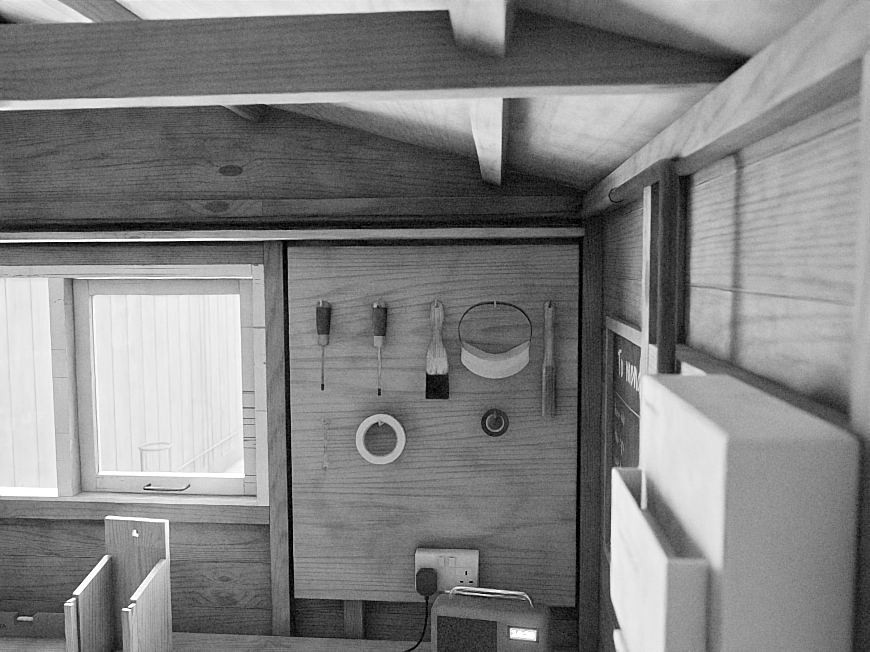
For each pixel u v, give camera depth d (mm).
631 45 650
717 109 656
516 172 1749
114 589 1714
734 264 753
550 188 1746
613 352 1509
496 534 1760
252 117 1728
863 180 393
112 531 1703
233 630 1895
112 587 1712
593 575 1760
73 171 1840
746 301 716
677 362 804
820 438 395
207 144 1807
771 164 651
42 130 1839
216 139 1804
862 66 420
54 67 695
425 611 1734
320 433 1778
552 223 1751
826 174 541
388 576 1790
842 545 396
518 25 657
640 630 495
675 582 424
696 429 455
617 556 592
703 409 472
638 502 615
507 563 1763
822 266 548
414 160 1767
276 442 1801
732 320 759
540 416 1730
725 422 433
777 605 401
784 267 621
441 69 666
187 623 1904
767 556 400
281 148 1792
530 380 1726
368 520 1784
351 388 1763
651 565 460
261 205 1761
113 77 691
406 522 1777
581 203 1698
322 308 1709
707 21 571
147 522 1685
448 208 1724
